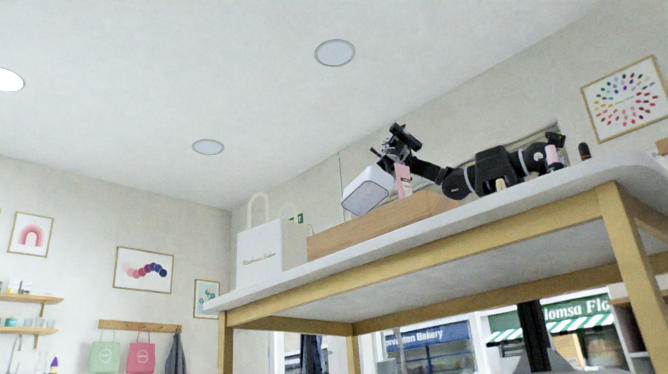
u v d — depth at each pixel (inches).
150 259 226.18
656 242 47.30
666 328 29.70
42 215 202.81
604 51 142.16
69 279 201.22
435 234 41.64
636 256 31.57
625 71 136.24
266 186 240.87
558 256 49.85
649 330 30.22
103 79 161.76
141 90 167.95
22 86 162.06
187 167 218.64
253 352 223.31
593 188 34.75
